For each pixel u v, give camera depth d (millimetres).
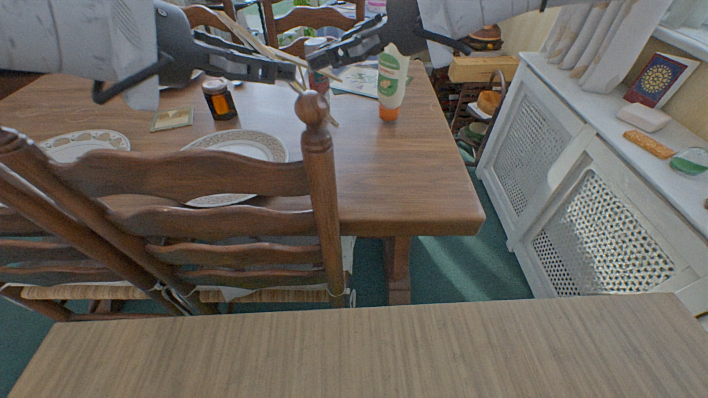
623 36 867
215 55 281
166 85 284
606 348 481
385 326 508
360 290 1249
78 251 580
